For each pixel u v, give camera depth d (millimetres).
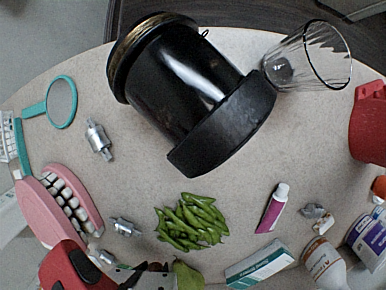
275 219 224
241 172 217
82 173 209
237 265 274
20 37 147
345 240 301
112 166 208
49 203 131
